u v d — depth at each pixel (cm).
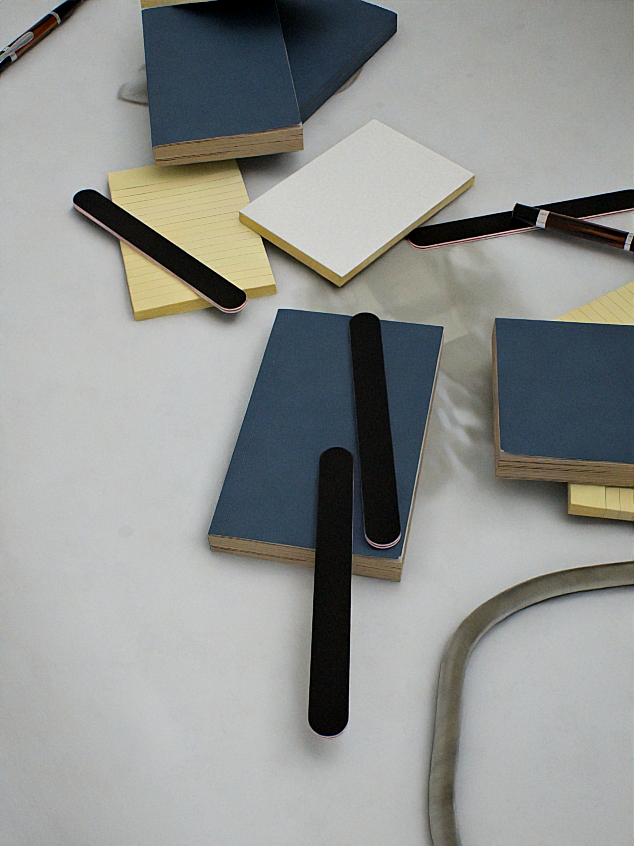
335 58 90.3
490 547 63.6
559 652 59.4
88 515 65.1
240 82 84.6
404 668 59.1
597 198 81.1
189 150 81.1
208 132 81.0
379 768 55.7
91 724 54.1
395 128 87.6
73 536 63.8
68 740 51.1
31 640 54.8
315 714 54.8
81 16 98.9
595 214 80.0
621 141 85.0
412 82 91.3
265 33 88.4
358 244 77.3
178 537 64.5
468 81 91.0
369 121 88.3
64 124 89.3
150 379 72.2
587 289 76.0
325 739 54.4
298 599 61.9
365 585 62.3
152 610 61.3
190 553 63.8
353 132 87.5
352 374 69.3
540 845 53.1
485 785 55.0
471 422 69.2
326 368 69.7
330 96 90.1
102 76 93.3
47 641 56.3
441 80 91.3
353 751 56.3
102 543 63.9
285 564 63.3
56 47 96.1
